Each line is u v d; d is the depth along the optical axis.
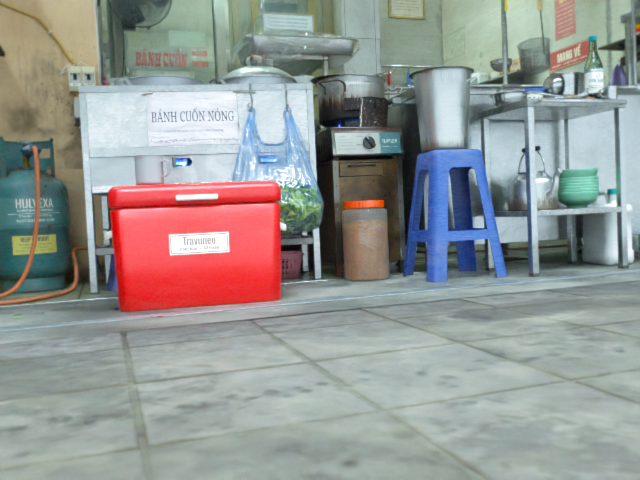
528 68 2.712
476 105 2.509
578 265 2.510
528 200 2.196
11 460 0.699
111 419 0.829
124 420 0.816
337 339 1.279
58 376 1.068
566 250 3.308
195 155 2.325
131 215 1.778
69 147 2.777
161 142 2.300
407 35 5.222
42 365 1.163
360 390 0.912
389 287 2.081
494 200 2.541
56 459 0.698
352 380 0.967
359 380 0.966
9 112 2.697
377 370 1.021
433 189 2.200
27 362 1.195
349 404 0.850
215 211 1.826
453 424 0.750
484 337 1.232
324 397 0.887
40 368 1.133
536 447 0.664
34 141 2.731
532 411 0.784
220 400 0.894
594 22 6.023
